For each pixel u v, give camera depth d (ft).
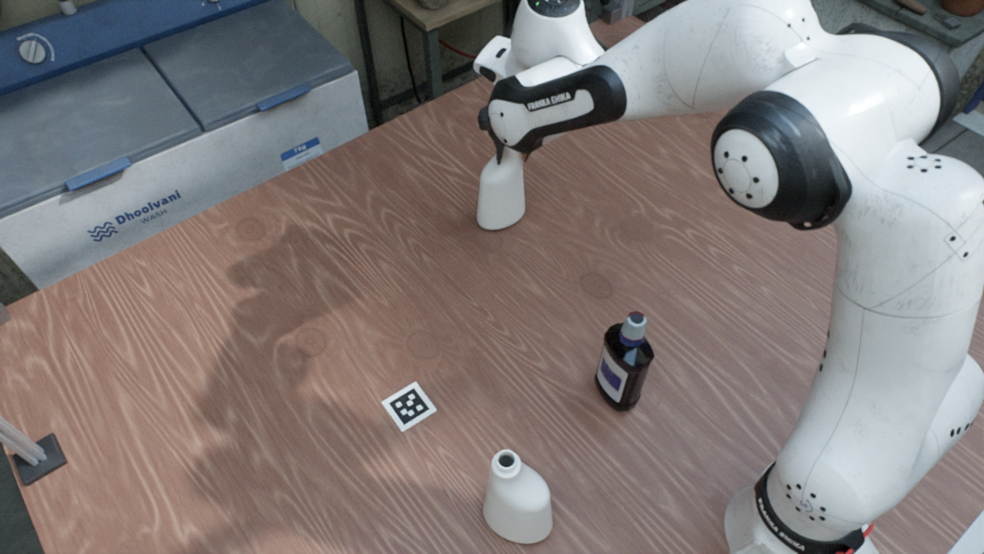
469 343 3.820
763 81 1.923
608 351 3.279
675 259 4.180
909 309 1.790
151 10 5.144
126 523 3.222
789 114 1.689
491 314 3.940
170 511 3.254
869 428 2.013
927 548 3.124
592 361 3.742
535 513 2.857
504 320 3.913
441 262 4.180
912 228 1.684
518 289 4.049
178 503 3.278
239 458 3.414
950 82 1.822
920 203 1.666
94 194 4.434
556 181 4.605
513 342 3.821
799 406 3.566
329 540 3.165
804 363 3.724
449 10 5.570
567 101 2.460
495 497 2.852
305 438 3.477
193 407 3.590
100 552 3.142
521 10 2.851
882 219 1.725
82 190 4.367
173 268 4.168
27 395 3.642
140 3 5.100
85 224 4.532
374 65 7.157
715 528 3.185
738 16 1.881
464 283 4.079
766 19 1.850
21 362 3.768
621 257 4.193
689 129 4.921
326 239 4.303
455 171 4.673
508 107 2.758
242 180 5.075
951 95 1.834
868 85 1.732
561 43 2.830
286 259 4.205
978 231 1.679
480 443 3.453
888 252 1.743
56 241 4.485
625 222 4.371
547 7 2.774
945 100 1.821
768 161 1.716
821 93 1.720
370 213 4.438
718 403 3.580
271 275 4.129
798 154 1.677
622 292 4.029
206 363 3.754
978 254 1.710
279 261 4.195
